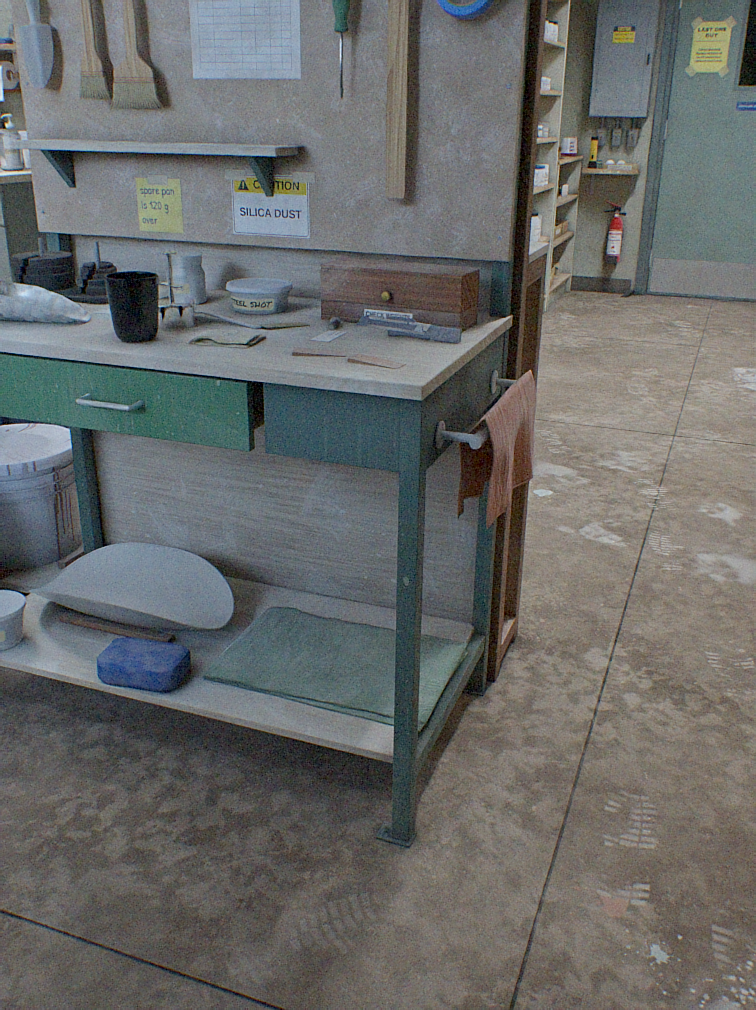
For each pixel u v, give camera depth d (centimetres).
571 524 283.6
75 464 217.2
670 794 171.6
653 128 602.8
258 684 172.8
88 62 174.0
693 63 583.5
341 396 133.3
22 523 226.5
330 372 132.7
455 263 174.4
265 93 168.4
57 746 182.4
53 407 150.9
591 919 144.7
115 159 183.6
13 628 183.7
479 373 157.7
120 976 134.3
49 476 226.5
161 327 157.3
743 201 601.2
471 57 154.1
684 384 432.1
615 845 159.4
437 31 154.5
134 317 145.2
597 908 146.8
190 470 212.7
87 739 184.5
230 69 169.0
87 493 219.1
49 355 147.2
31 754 180.0
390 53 154.6
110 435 217.2
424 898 148.2
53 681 203.0
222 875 152.2
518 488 205.3
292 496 205.5
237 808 166.8
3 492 221.6
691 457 340.2
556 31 512.6
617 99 595.6
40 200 193.0
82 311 164.3
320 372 132.6
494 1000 131.4
